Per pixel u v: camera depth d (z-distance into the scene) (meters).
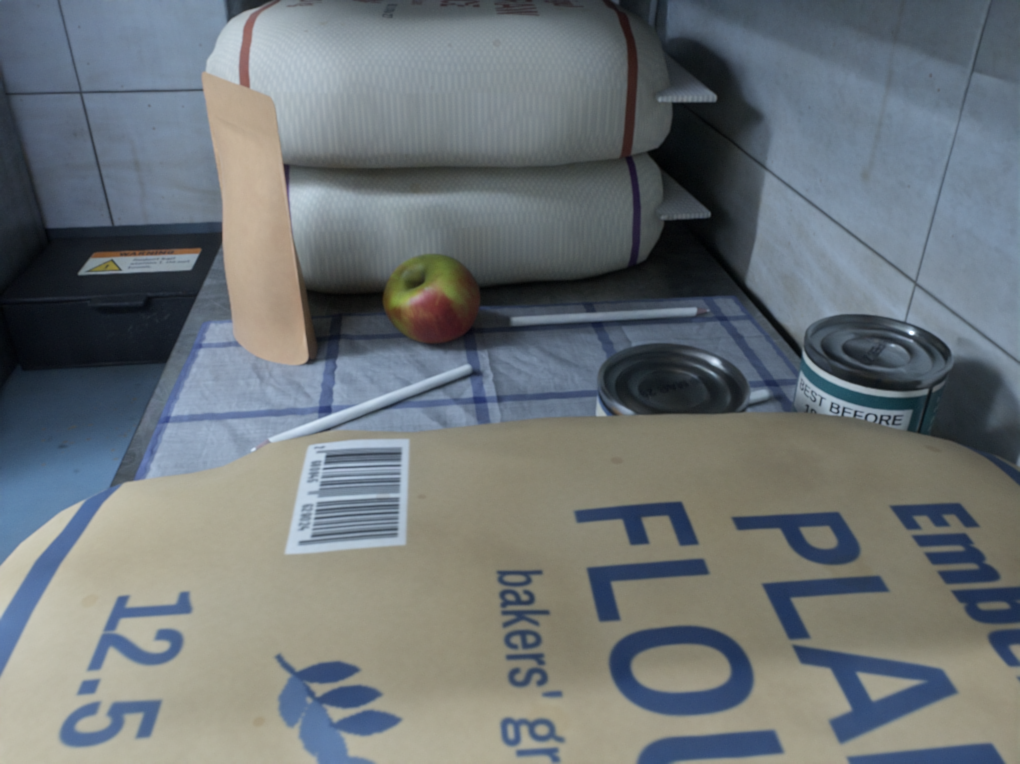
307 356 0.650
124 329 0.976
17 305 0.946
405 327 0.660
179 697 0.211
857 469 0.297
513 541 0.264
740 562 0.255
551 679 0.216
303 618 0.235
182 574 0.249
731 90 0.841
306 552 0.258
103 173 1.082
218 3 1.001
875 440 0.313
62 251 1.062
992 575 0.252
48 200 1.090
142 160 1.080
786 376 0.645
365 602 0.240
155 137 1.068
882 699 0.211
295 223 0.734
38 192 1.083
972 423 0.503
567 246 0.770
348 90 0.675
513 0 0.786
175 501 0.282
